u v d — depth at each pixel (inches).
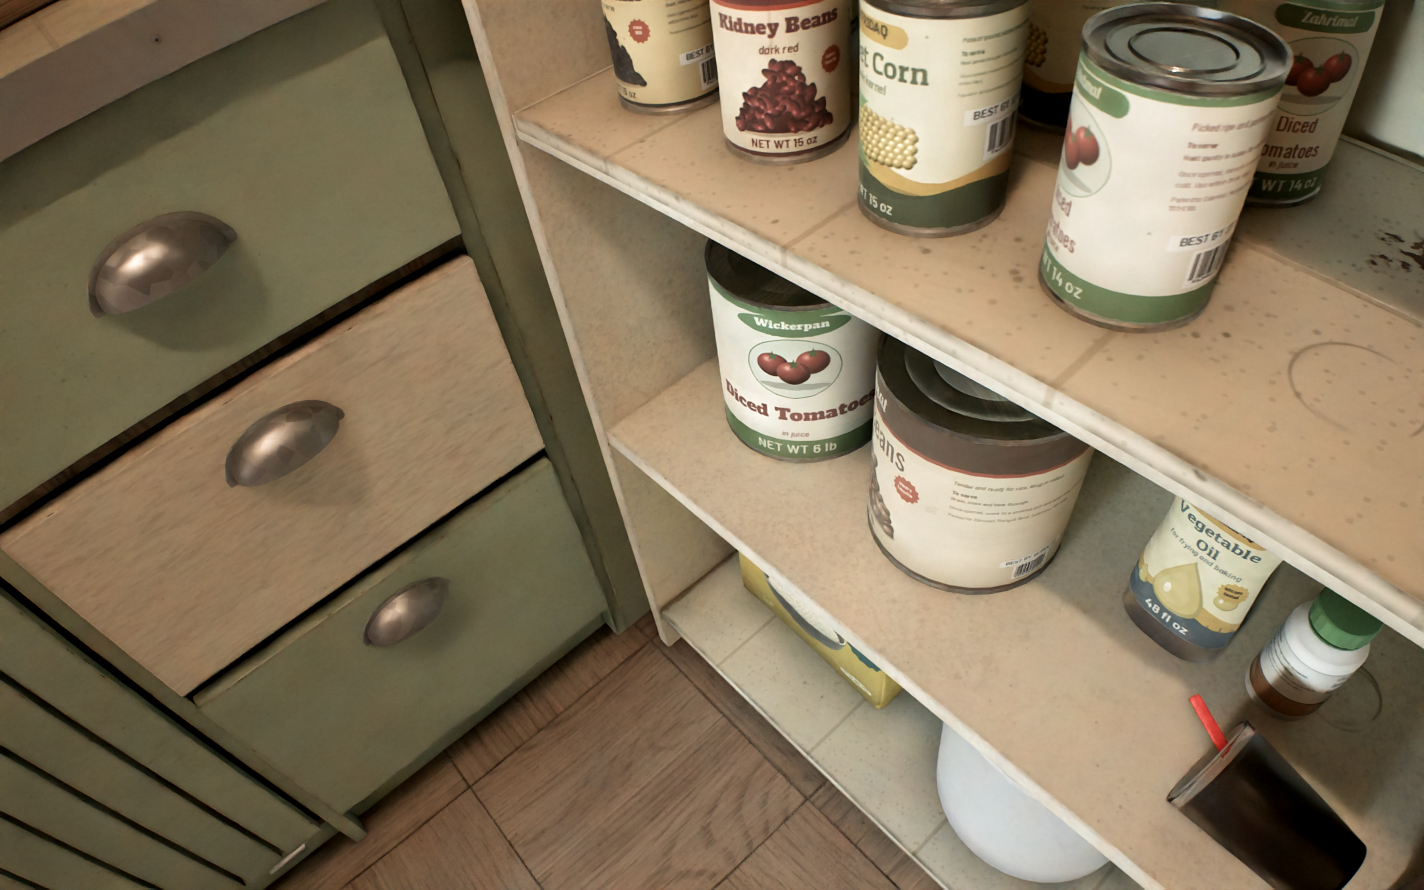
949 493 21.67
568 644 44.98
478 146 24.66
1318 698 19.51
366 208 22.71
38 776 25.06
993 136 14.23
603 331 28.70
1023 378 13.16
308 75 19.73
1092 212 12.33
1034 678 22.82
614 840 38.56
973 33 12.66
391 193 22.95
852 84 20.22
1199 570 19.95
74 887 28.43
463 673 37.13
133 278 18.81
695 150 19.08
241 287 21.56
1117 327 13.34
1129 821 19.97
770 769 39.71
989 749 21.90
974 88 13.39
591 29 22.11
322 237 22.32
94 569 22.84
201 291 20.89
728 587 42.02
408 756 37.78
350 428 26.30
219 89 18.54
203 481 23.82
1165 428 11.96
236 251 20.95
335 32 19.56
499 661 38.43
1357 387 11.92
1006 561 23.46
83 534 22.08
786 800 38.65
